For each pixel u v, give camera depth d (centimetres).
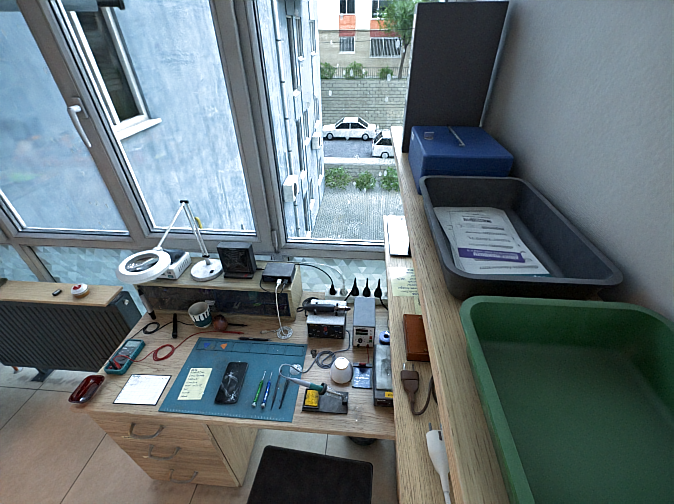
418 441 51.8
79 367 179.4
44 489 145.9
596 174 36.1
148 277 87.6
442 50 62.7
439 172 53.0
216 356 117.7
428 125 71.3
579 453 21.7
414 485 46.8
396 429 53.6
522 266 38.2
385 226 108.6
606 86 35.1
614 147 33.6
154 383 108.9
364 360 115.9
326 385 98.2
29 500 142.6
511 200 50.2
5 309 152.5
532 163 50.1
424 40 62.0
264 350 119.7
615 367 27.1
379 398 98.3
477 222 46.8
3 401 181.1
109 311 146.6
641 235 29.9
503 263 38.7
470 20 59.5
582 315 27.0
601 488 20.0
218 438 118.6
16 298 145.4
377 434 94.7
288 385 107.7
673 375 23.8
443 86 66.4
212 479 137.1
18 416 173.9
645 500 19.5
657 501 19.5
